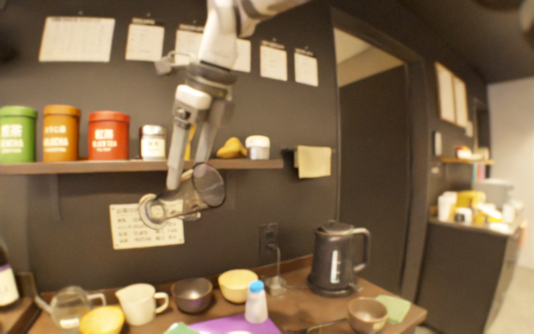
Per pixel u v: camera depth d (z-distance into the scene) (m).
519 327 1.022
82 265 0.537
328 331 0.492
